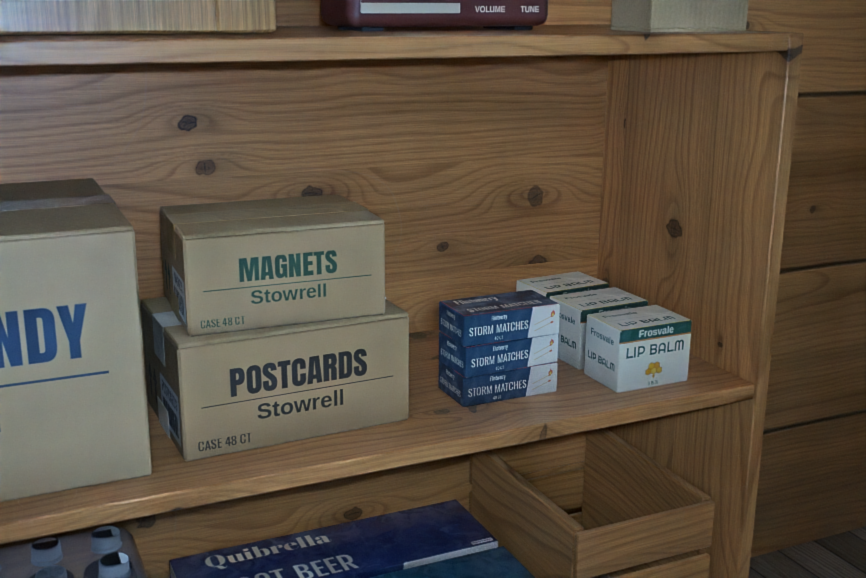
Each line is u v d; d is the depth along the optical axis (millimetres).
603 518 1489
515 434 1080
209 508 1325
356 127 1279
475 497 1438
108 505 913
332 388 1046
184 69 1174
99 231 890
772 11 1515
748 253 1195
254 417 1015
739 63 1174
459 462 1471
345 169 1287
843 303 1730
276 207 1082
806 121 1596
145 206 1195
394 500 1441
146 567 1309
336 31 1041
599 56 1399
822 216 1660
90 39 816
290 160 1254
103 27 884
